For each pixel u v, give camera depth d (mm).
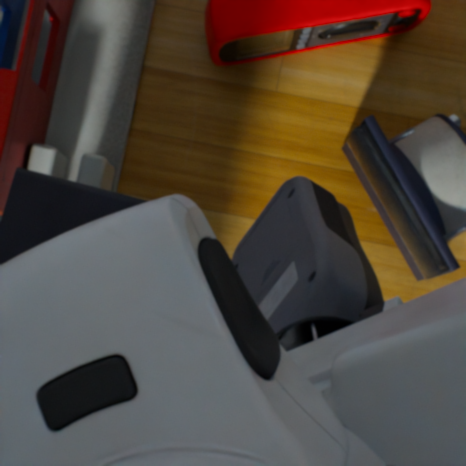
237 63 775
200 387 244
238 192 775
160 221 249
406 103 777
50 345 254
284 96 779
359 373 300
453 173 703
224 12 706
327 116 778
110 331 250
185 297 246
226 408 243
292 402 253
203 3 784
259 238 521
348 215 520
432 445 301
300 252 468
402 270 770
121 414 248
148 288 248
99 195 578
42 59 775
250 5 706
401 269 770
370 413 302
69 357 252
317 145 777
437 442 300
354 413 302
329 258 446
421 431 300
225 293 254
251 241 528
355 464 260
